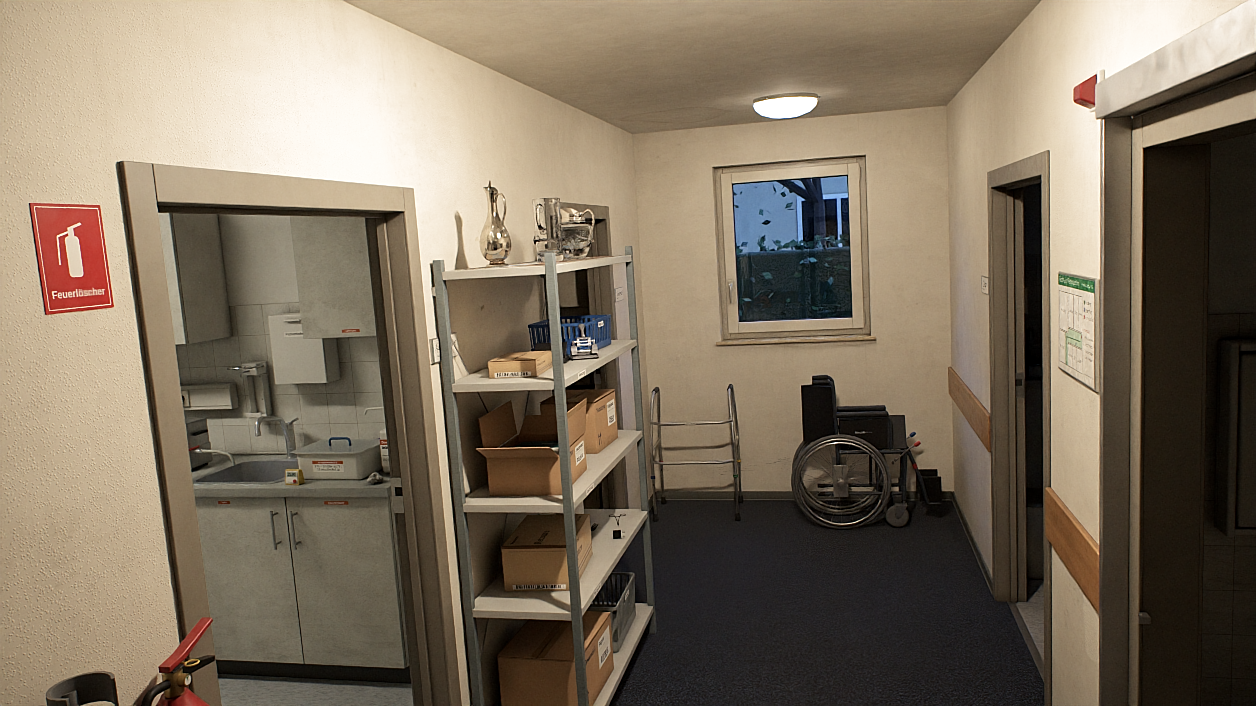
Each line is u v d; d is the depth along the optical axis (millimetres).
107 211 1691
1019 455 4263
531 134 4084
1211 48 1499
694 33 3221
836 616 4326
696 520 5927
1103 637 2311
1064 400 2927
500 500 3132
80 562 1605
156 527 1785
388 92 2779
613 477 5534
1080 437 2745
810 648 4013
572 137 4724
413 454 2948
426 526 2974
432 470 2961
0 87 1482
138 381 1752
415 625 3022
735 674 3820
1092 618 2680
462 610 3183
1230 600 2928
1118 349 2210
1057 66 2870
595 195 5138
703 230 6121
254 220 4368
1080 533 2697
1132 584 2252
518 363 3112
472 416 3326
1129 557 2269
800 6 2930
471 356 3336
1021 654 3835
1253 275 2791
